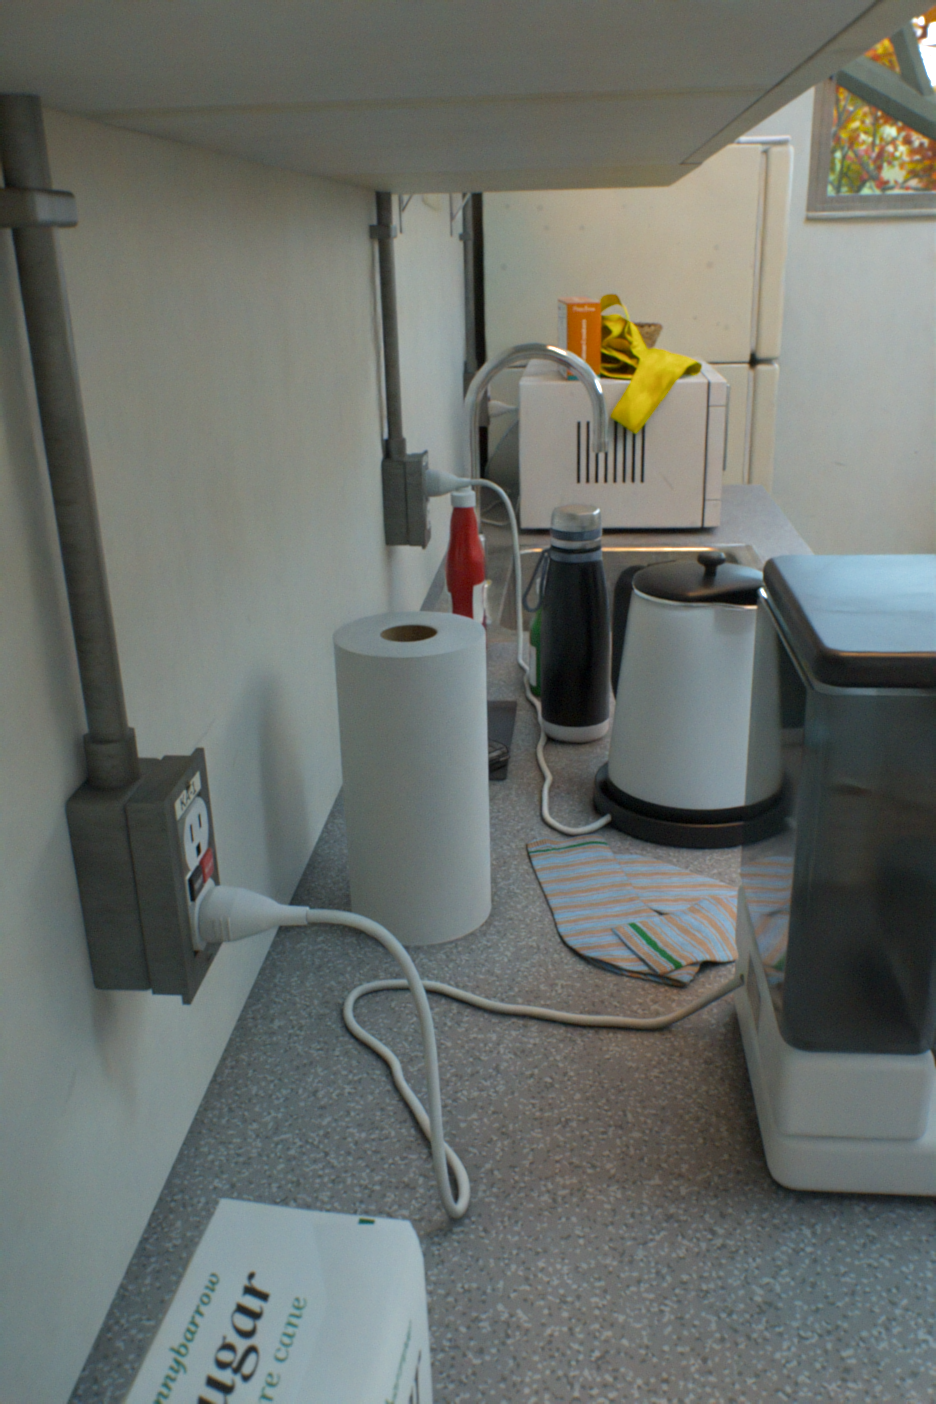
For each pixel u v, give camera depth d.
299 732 0.979
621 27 0.341
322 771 1.067
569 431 2.055
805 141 2.932
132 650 0.612
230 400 0.780
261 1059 0.765
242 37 0.341
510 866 0.995
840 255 3.018
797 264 3.034
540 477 2.087
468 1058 0.761
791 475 3.226
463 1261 0.609
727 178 2.349
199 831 0.567
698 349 2.469
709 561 0.993
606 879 0.962
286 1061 0.763
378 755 0.836
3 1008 0.477
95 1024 0.568
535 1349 0.559
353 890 0.906
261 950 0.866
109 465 0.581
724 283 2.419
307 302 0.997
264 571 0.867
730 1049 0.763
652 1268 0.602
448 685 0.820
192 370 0.703
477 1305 0.583
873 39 0.378
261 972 0.858
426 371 1.765
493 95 0.487
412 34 0.343
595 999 0.817
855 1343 0.558
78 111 0.504
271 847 0.892
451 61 0.395
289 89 0.453
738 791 1.013
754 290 2.430
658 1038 0.775
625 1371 0.547
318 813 1.052
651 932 0.882
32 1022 0.502
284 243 0.919
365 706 0.827
